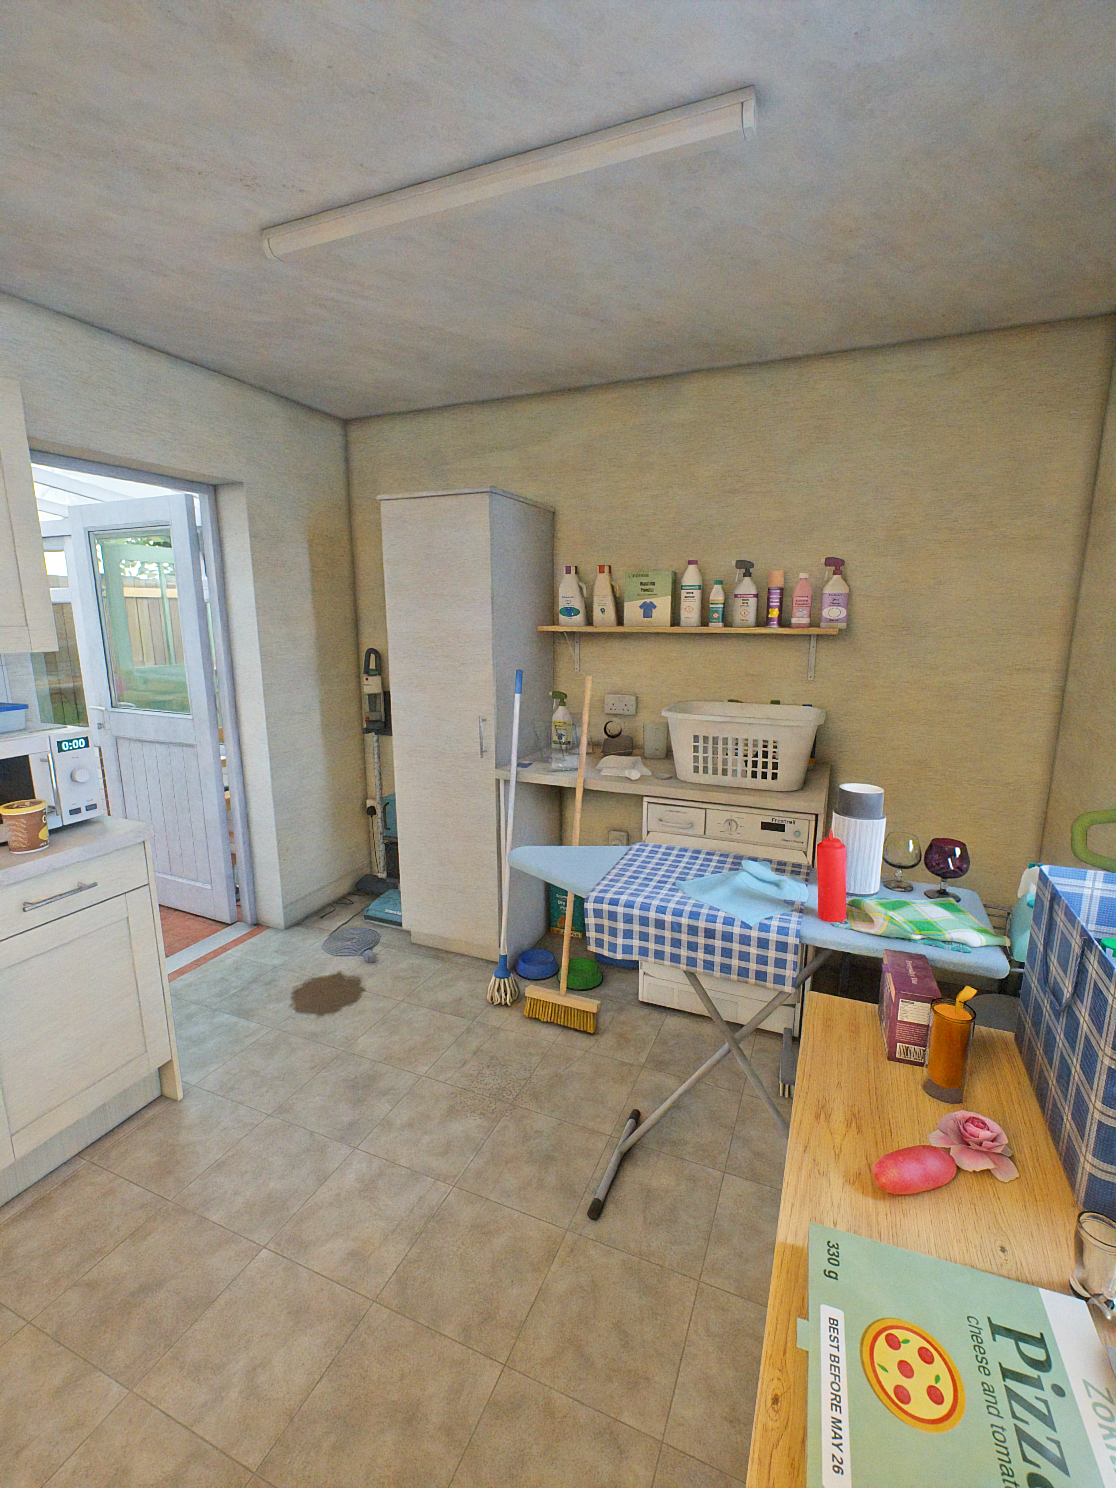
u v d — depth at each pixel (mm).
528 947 3022
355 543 3442
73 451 2276
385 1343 1403
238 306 2085
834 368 2468
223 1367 1359
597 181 1479
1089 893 1113
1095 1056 834
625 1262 1578
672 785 2391
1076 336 2185
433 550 2610
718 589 2640
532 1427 1259
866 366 2428
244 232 1678
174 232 1678
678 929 1426
